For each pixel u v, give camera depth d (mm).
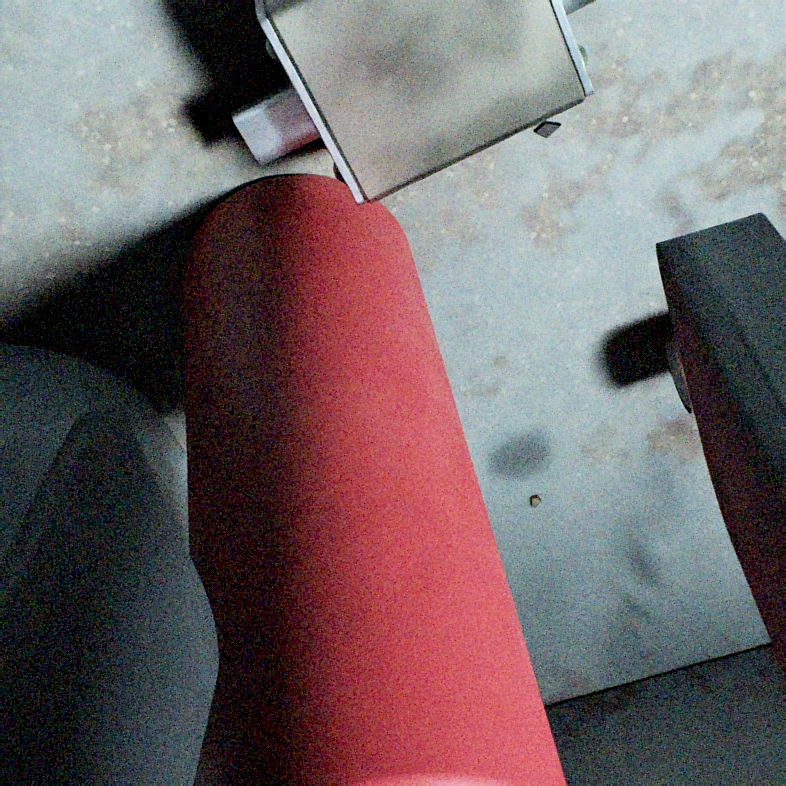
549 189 294
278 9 230
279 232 263
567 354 324
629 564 374
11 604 67
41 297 292
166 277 293
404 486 205
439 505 206
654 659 402
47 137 269
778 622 71
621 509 360
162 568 90
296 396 221
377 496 201
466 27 236
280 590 189
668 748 386
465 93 244
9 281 288
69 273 289
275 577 192
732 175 299
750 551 76
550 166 291
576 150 289
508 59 241
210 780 178
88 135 270
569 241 304
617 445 345
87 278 290
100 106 266
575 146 288
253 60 265
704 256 77
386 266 262
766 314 68
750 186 302
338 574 188
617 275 311
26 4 252
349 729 167
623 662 401
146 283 293
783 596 64
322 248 257
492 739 170
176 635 89
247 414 223
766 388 61
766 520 63
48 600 72
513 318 315
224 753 177
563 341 321
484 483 346
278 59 237
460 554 199
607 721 398
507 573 369
